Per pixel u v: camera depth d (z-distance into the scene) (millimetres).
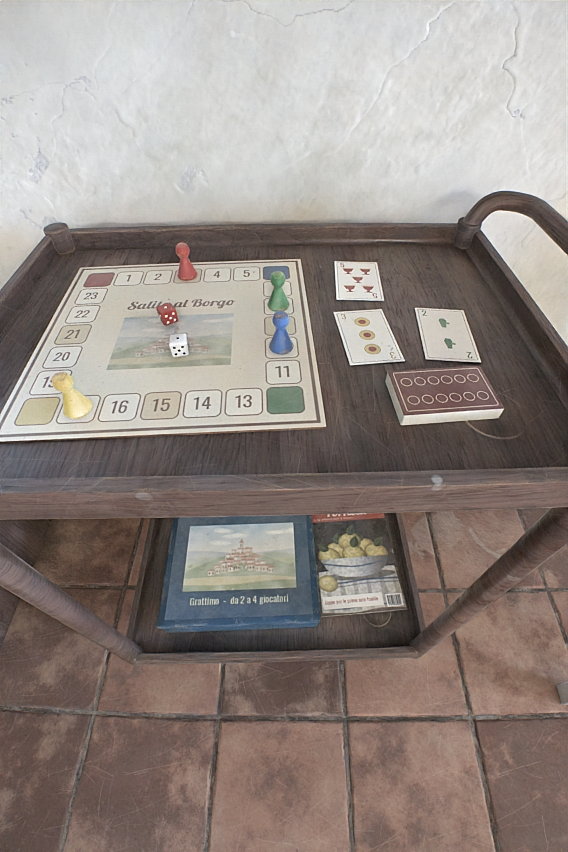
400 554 854
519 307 410
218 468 297
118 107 474
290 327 402
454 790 696
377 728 759
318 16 411
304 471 295
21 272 439
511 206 473
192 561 788
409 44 427
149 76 451
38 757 724
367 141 501
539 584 934
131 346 384
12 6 401
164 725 761
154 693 795
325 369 367
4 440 310
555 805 679
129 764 721
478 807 680
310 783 705
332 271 479
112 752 732
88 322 409
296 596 746
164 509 278
